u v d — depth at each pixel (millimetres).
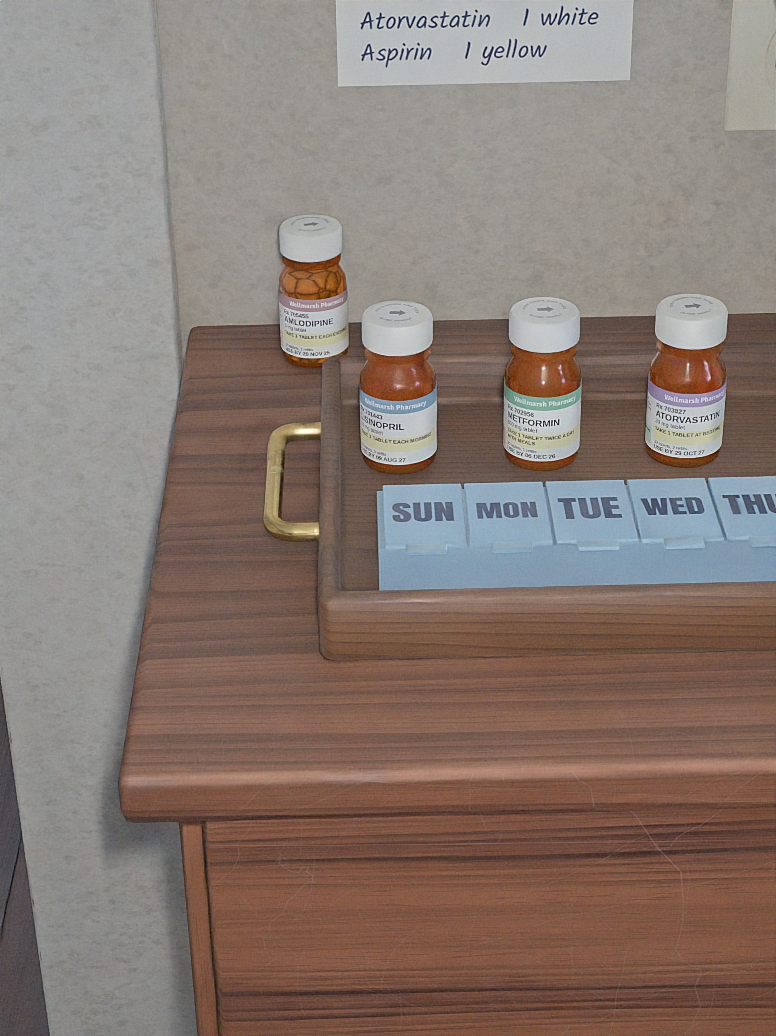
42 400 1081
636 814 733
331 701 753
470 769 717
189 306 1077
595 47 1009
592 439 921
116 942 1278
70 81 992
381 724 740
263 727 739
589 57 1011
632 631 770
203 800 718
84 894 1257
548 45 1008
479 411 947
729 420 935
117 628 1157
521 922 758
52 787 1214
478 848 739
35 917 1266
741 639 773
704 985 776
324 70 1013
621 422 935
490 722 740
